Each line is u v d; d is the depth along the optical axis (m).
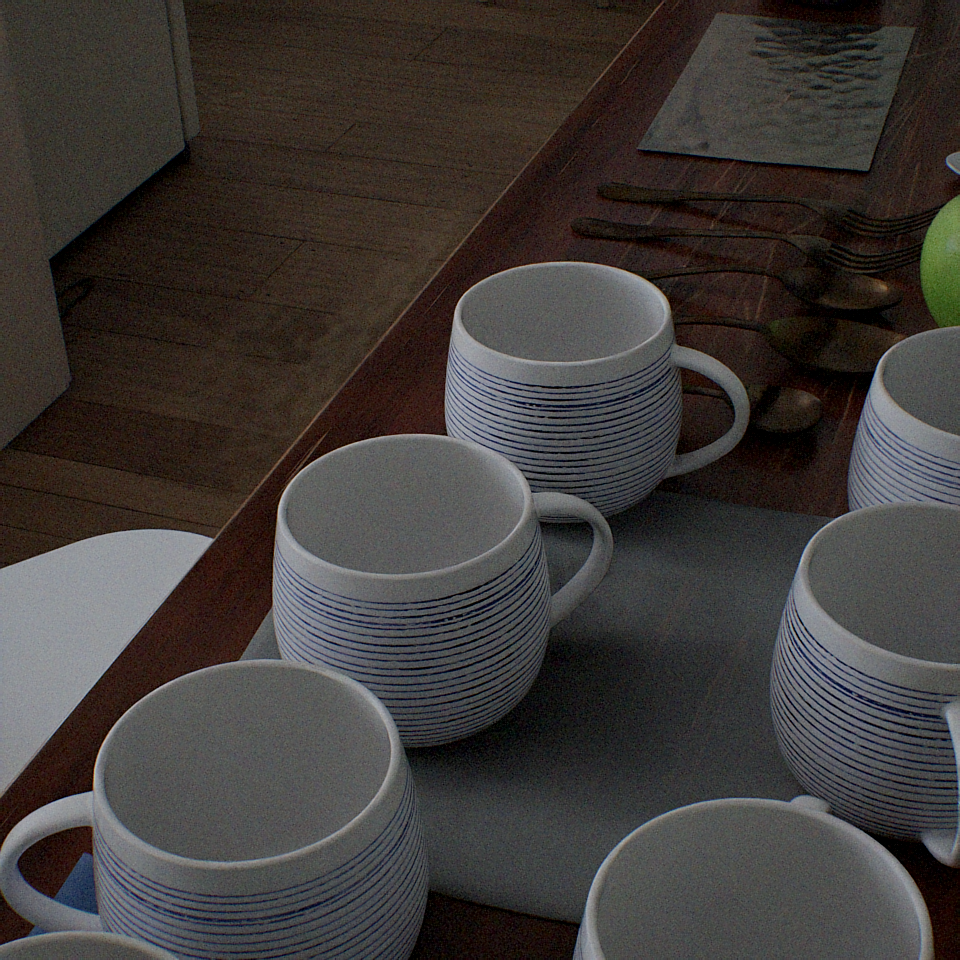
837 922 0.514
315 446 0.807
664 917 0.522
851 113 1.096
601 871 0.477
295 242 3.021
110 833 0.500
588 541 0.739
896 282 0.917
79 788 0.631
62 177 2.909
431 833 0.604
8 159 2.413
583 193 1.017
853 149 1.051
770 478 0.775
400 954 0.528
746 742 0.636
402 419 0.825
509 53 3.706
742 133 1.077
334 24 3.884
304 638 0.614
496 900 0.579
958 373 0.724
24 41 2.749
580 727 0.646
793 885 0.515
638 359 0.705
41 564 1.558
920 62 1.161
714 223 0.980
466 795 0.619
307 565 0.600
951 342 0.713
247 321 2.799
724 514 0.751
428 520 0.684
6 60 2.371
